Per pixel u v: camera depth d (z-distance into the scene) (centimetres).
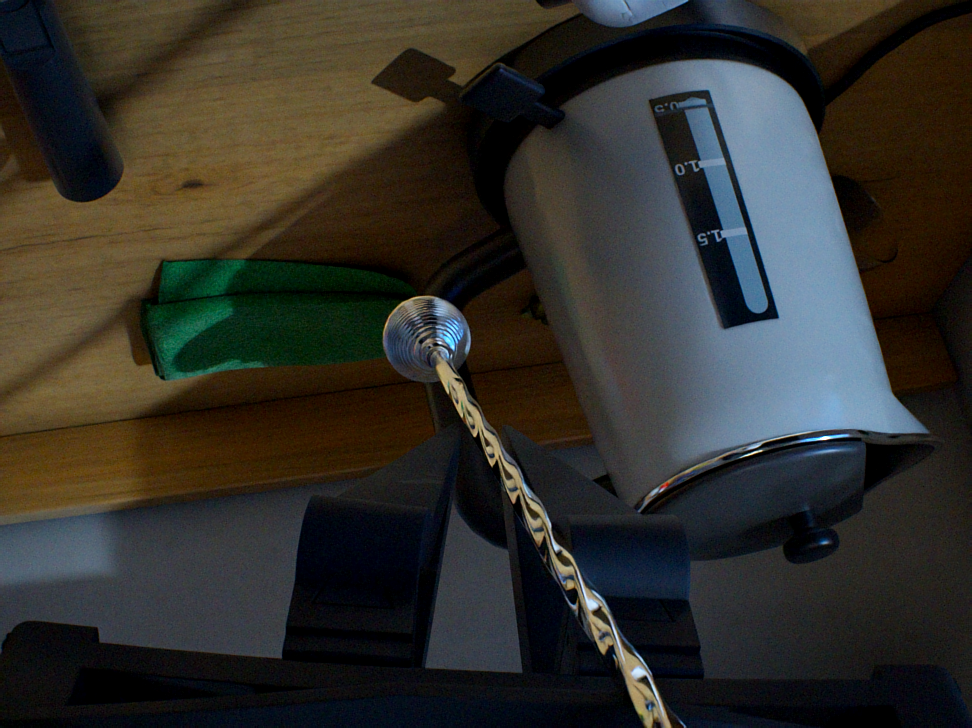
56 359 68.3
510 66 52.7
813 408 44.2
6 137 50.5
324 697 14.5
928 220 72.9
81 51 47.0
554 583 22.9
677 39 50.7
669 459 45.5
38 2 40.9
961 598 76.1
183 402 76.1
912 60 57.8
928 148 65.4
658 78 49.7
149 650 16.6
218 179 56.6
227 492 75.4
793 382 44.5
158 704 14.7
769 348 45.0
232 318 64.4
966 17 55.2
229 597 73.2
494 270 56.5
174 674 16.2
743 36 51.5
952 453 81.5
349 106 53.8
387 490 21.3
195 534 75.1
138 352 69.4
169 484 74.5
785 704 16.6
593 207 49.4
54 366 68.9
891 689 17.0
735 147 48.4
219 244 61.4
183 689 16.2
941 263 78.5
